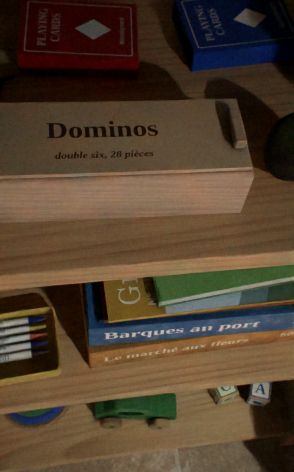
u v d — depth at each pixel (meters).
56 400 0.617
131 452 0.890
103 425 0.879
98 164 0.363
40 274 0.375
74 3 0.481
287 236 0.403
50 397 0.618
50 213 0.387
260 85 0.477
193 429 0.909
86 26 0.468
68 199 0.375
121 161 0.366
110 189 0.370
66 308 0.671
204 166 0.369
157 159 0.369
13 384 0.623
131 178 0.364
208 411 0.925
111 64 0.455
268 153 0.408
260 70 0.486
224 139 0.382
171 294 0.558
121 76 0.466
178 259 0.387
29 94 0.452
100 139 0.374
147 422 0.909
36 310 0.649
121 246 0.389
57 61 0.452
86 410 0.911
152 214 0.400
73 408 0.912
